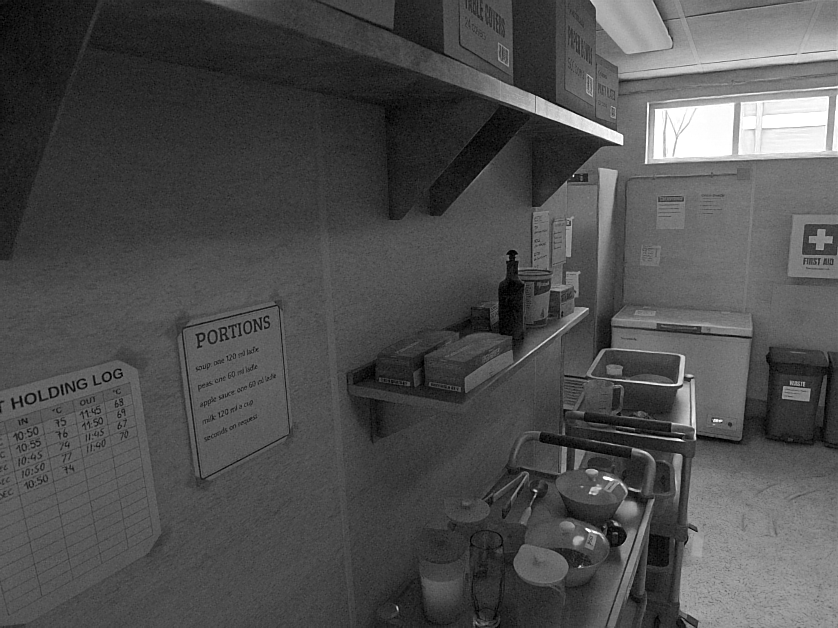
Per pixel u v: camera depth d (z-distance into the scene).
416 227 1.314
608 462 2.462
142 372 0.727
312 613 1.077
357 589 1.210
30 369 0.604
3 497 0.582
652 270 4.497
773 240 4.017
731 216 4.128
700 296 4.350
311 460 1.043
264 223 0.896
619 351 2.700
